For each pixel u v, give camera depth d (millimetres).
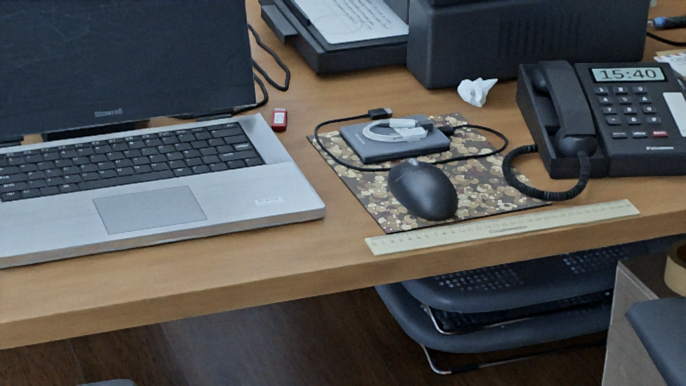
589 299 2907
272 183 1848
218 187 1836
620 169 1911
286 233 1786
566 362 2891
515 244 1799
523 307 2884
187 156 1898
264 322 2972
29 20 1903
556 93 1948
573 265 2844
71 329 1654
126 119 1950
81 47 1925
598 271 2827
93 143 1918
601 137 1935
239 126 1975
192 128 1973
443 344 2799
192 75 1970
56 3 1911
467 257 1784
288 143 1968
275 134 1987
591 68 2047
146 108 1956
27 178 1849
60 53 1918
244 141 1935
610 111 1968
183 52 1964
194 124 1968
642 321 1668
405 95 2091
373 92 2096
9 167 1863
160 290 1681
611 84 2022
